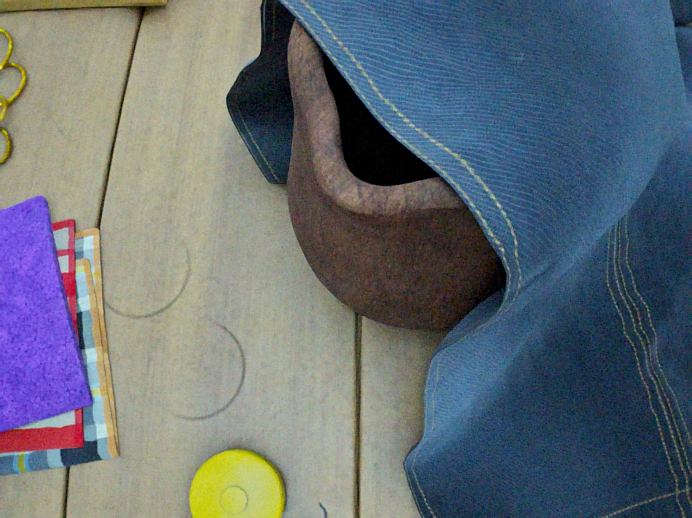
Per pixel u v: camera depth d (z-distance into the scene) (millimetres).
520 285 135
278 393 292
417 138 140
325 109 141
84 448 280
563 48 147
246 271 314
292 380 294
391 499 274
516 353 264
